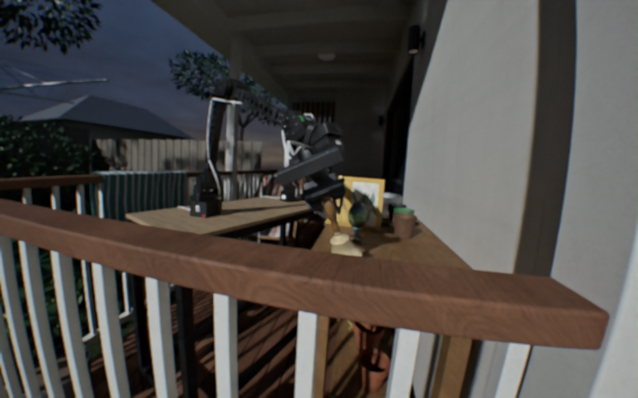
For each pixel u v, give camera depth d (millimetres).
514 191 474
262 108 644
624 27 164
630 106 165
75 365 371
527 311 184
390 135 3592
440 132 995
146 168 4970
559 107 357
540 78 403
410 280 229
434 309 201
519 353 214
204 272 249
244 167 4454
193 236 320
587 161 210
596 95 199
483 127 624
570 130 334
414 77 1612
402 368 241
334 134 504
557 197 356
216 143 894
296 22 2087
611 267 176
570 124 334
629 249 162
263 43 2739
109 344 339
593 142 203
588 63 206
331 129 489
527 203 430
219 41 2385
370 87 3730
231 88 753
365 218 809
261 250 287
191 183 4744
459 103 800
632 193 163
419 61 1472
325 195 492
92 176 1103
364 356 939
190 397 735
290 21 2098
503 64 530
